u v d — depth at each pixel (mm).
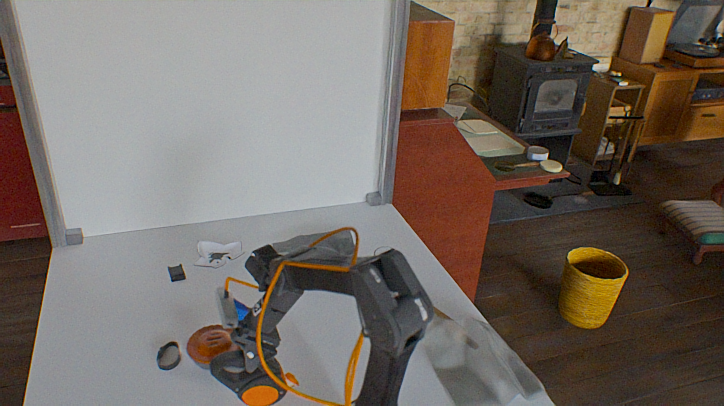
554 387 2353
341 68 1727
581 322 2668
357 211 1926
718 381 2435
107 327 1371
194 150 1691
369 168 1930
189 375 1253
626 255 3266
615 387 2372
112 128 1581
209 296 1493
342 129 1826
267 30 1599
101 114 1554
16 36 1365
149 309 1436
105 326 1373
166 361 1286
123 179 1660
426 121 2042
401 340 830
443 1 3747
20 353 2355
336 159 1870
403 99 2038
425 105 2079
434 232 2302
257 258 1079
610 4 4176
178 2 1487
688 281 3072
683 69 4154
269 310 1060
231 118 1684
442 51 1998
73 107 1521
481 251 2439
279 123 1743
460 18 3845
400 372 903
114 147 1607
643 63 4206
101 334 1349
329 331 1401
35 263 2894
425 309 858
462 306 1515
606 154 4399
